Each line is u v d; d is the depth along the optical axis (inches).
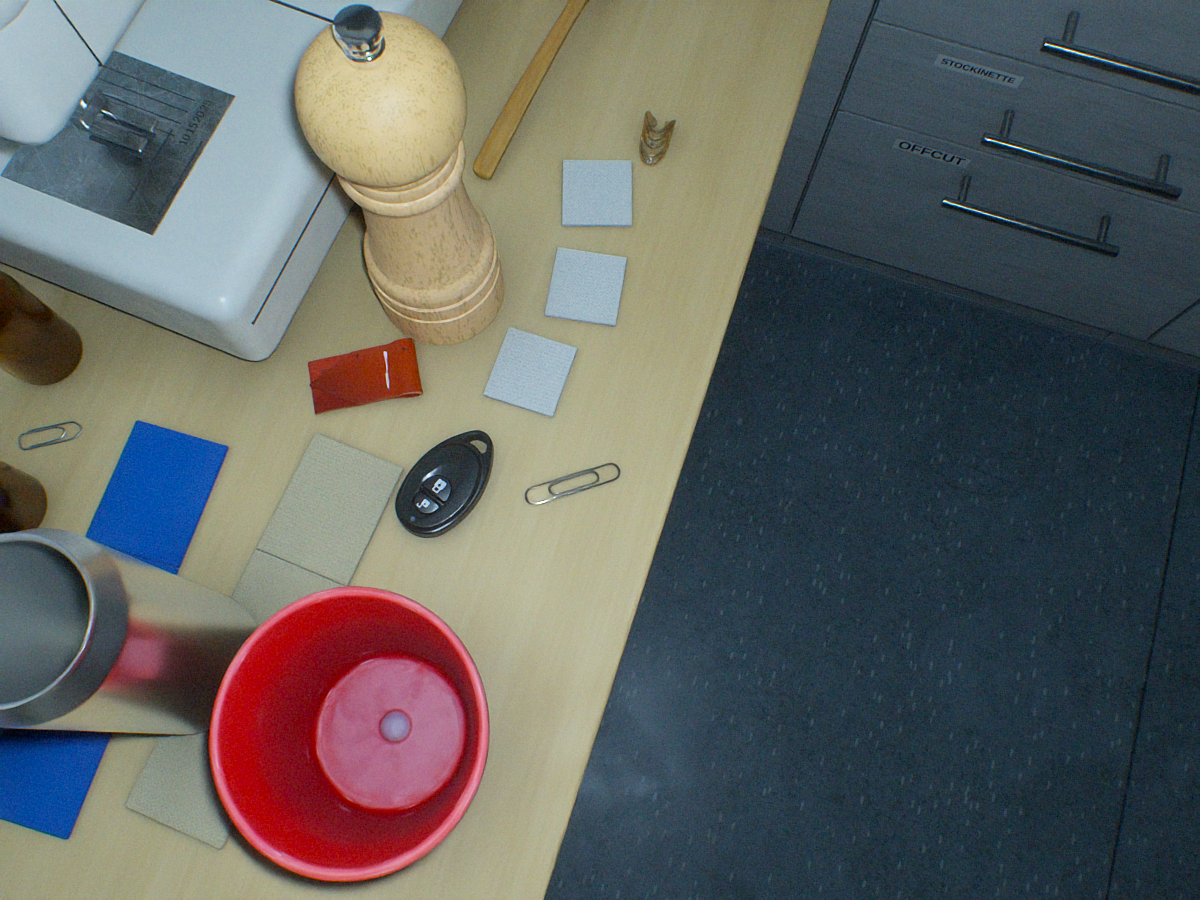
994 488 57.43
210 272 18.19
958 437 58.23
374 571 19.73
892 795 52.87
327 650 17.67
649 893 51.45
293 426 20.51
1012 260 50.47
